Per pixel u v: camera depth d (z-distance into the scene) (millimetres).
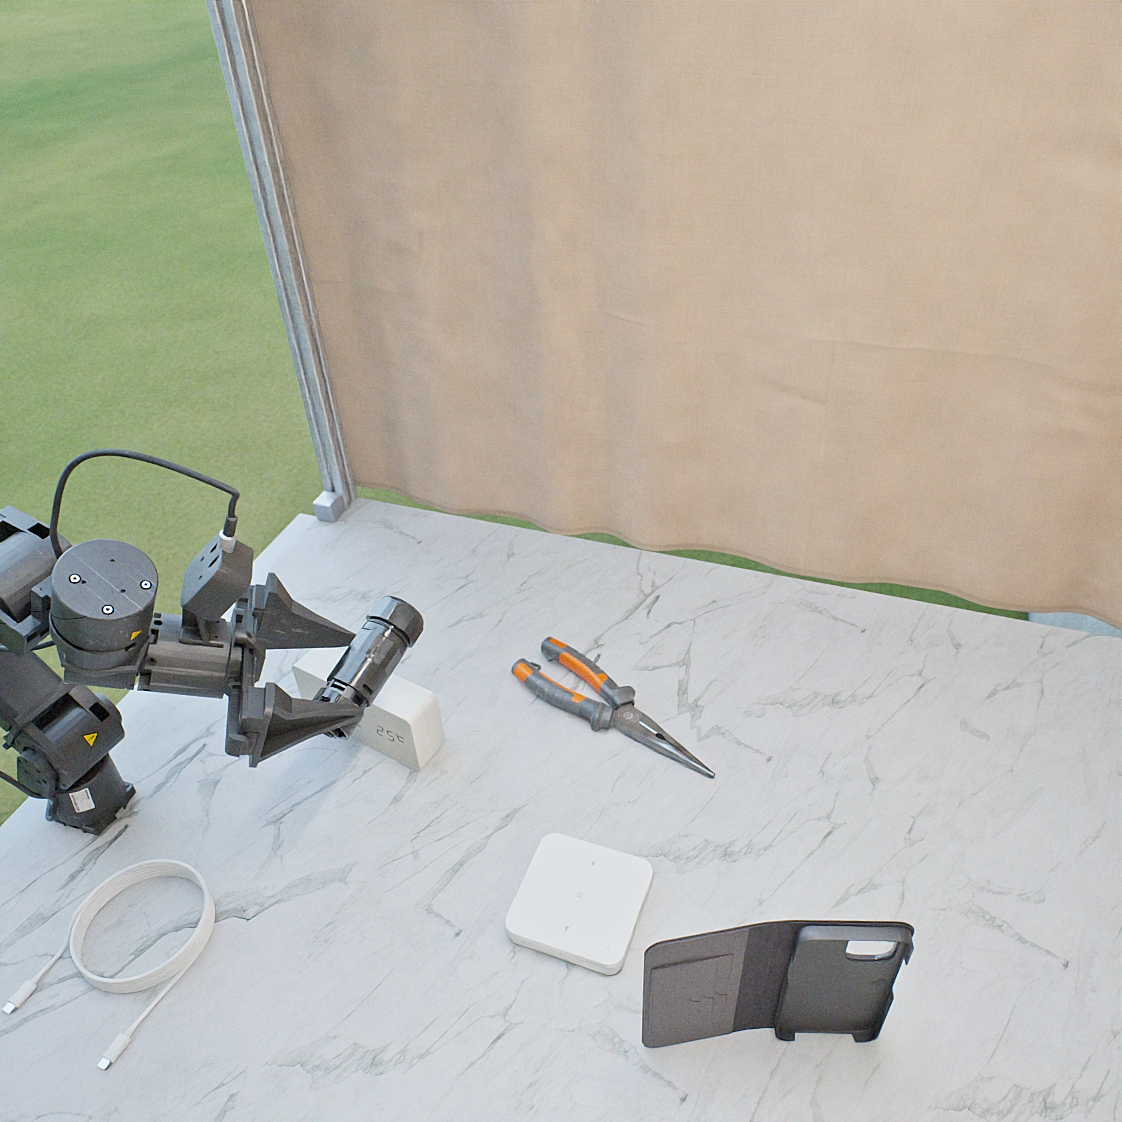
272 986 752
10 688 791
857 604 1068
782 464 1036
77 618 593
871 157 823
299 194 1046
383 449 1245
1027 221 815
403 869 829
